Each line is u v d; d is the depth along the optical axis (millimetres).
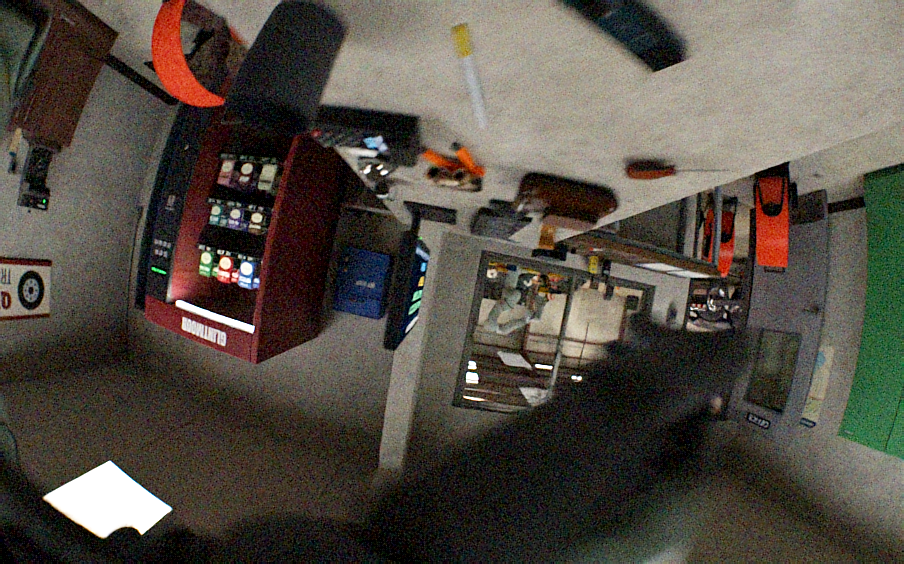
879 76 72
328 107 408
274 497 1380
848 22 62
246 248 2069
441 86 334
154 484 959
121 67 1312
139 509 711
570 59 245
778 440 1578
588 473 52
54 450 532
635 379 66
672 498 56
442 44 258
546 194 546
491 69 287
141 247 2051
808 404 1586
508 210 787
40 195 740
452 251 2223
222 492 1218
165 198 1311
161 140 2097
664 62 186
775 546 977
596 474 52
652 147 359
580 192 538
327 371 2147
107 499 601
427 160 597
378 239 2197
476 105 350
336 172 1925
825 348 1565
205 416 1868
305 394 2130
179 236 1324
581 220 565
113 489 689
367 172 600
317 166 1639
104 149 1466
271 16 193
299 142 1375
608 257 2097
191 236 1451
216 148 1494
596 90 281
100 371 1539
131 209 1982
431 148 532
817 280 1580
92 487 579
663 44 168
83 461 682
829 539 712
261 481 1470
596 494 50
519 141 444
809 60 120
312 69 214
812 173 1466
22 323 722
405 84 338
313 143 1519
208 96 859
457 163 586
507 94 328
